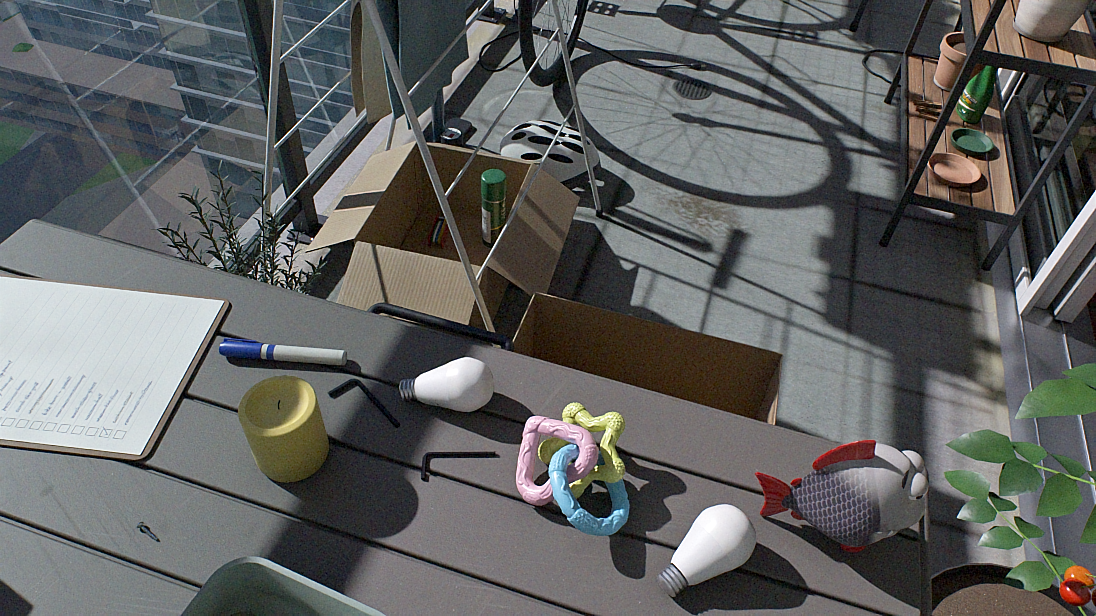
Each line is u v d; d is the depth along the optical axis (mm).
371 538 735
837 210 2021
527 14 1949
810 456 824
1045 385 539
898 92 2451
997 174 1892
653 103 2333
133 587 691
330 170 1877
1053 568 859
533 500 750
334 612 657
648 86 2399
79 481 760
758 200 2033
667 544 748
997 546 884
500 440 818
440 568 724
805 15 2791
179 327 896
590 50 2535
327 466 786
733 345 1259
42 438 786
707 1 2828
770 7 2821
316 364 876
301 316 924
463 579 712
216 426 812
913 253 1918
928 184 1852
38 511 736
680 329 1270
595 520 714
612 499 765
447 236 1862
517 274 1557
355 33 1403
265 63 1529
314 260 1792
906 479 668
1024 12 1590
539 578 716
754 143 2214
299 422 721
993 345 1717
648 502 776
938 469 1486
